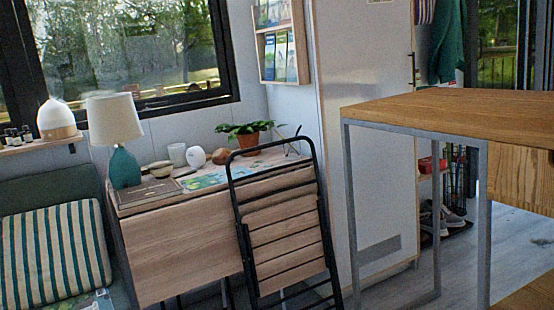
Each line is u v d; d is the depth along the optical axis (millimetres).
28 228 1450
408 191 1944
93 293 1411
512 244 2215
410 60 1807
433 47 2377
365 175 1798
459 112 1119
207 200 1456
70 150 1657
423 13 2256
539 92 1261
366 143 1769
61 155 1650
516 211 2583
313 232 1649
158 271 1415
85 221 1505
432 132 1092
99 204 1603
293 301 1961
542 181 855
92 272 1424
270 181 1566
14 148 1460
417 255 2050
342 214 1774
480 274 1053
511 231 2350
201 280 1500
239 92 1975
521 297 1097
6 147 1503
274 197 1587
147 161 1816
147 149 1807
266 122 1833
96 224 1523
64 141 1520
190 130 1885
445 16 2287
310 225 1640
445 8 2281
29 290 1354
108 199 1612
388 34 1724
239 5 1893
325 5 1555
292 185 1602
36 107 1594
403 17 1746
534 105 1091
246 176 1505
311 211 1638
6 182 1519
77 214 1513
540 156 848
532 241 2219
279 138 2007
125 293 1413
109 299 1367
